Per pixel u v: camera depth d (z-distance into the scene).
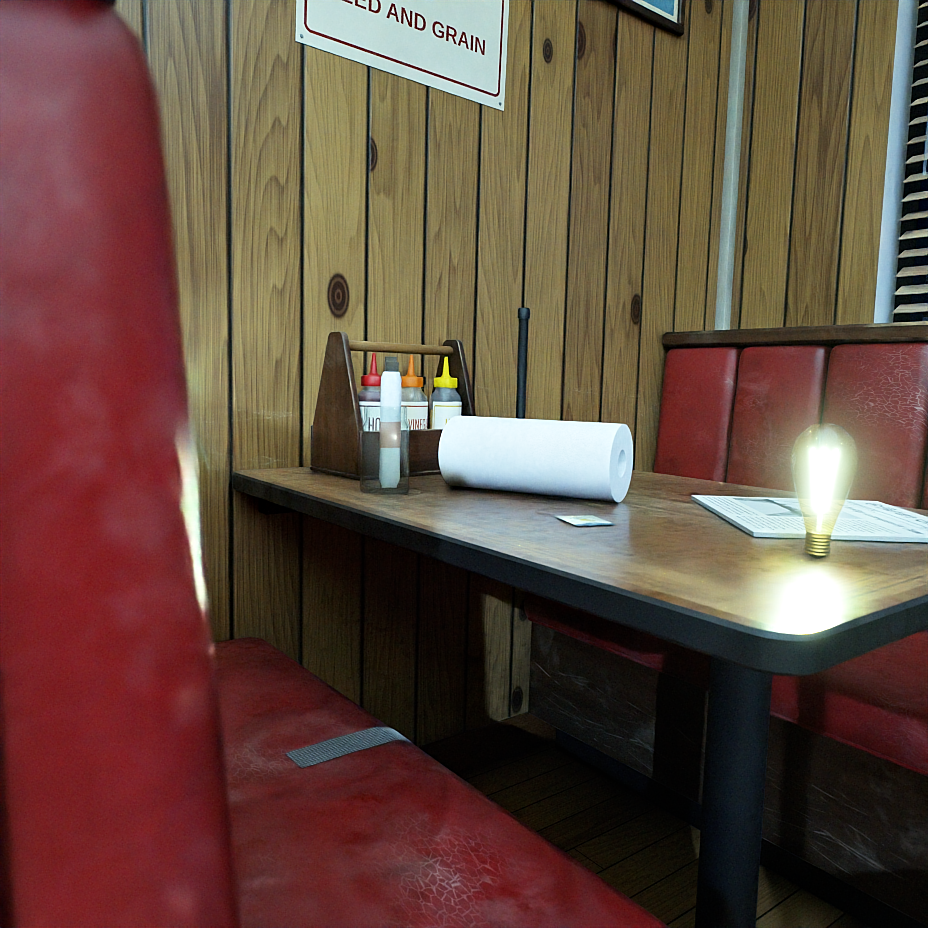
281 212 1.422
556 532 0.899
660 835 1.584
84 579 0.203
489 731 1.849
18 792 0.199
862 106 1.918
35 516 0.195
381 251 1.556
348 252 1.512
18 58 0.183
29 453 0.193
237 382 1.402
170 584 0.220
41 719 0.200
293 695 1.140
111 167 0.200
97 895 0.213
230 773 0.914
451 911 0.681
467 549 0.828
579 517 0.987
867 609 0.615
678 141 2.072
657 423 2.132
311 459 1.434
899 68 1.873
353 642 1.605
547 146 1.795
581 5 1.816
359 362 1.550
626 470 1.152
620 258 1.980
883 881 1.237
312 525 1.522
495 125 1.698
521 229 1.772
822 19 1.989
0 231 0.184
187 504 0.225
